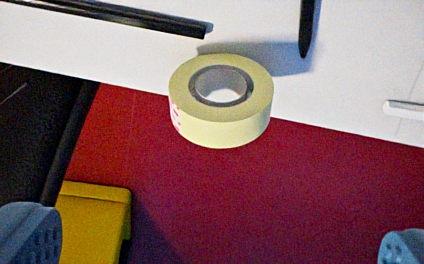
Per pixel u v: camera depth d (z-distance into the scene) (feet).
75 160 5.961
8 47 0.802
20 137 1.074
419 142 0.920
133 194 6.508
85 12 0.708
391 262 0.290
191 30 0.722
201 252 7.800
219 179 6.064
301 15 0.688
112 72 0.831
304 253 7.556
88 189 6.231
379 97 0.832
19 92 1.201
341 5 0.691
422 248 0.268
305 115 0.883
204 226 7.086
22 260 0.242
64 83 1.107
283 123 5.120
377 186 5.932
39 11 0.738
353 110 0.863
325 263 7.789
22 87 1.204
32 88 1.148
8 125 1.138
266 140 5.371
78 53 0.802
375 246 7.195
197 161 5.789
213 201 6.501
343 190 6.058
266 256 7.742
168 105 5.026
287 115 0.886
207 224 7.030
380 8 0.690
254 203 6.465
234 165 5.799
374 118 0.876
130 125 5.335
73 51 0.799
